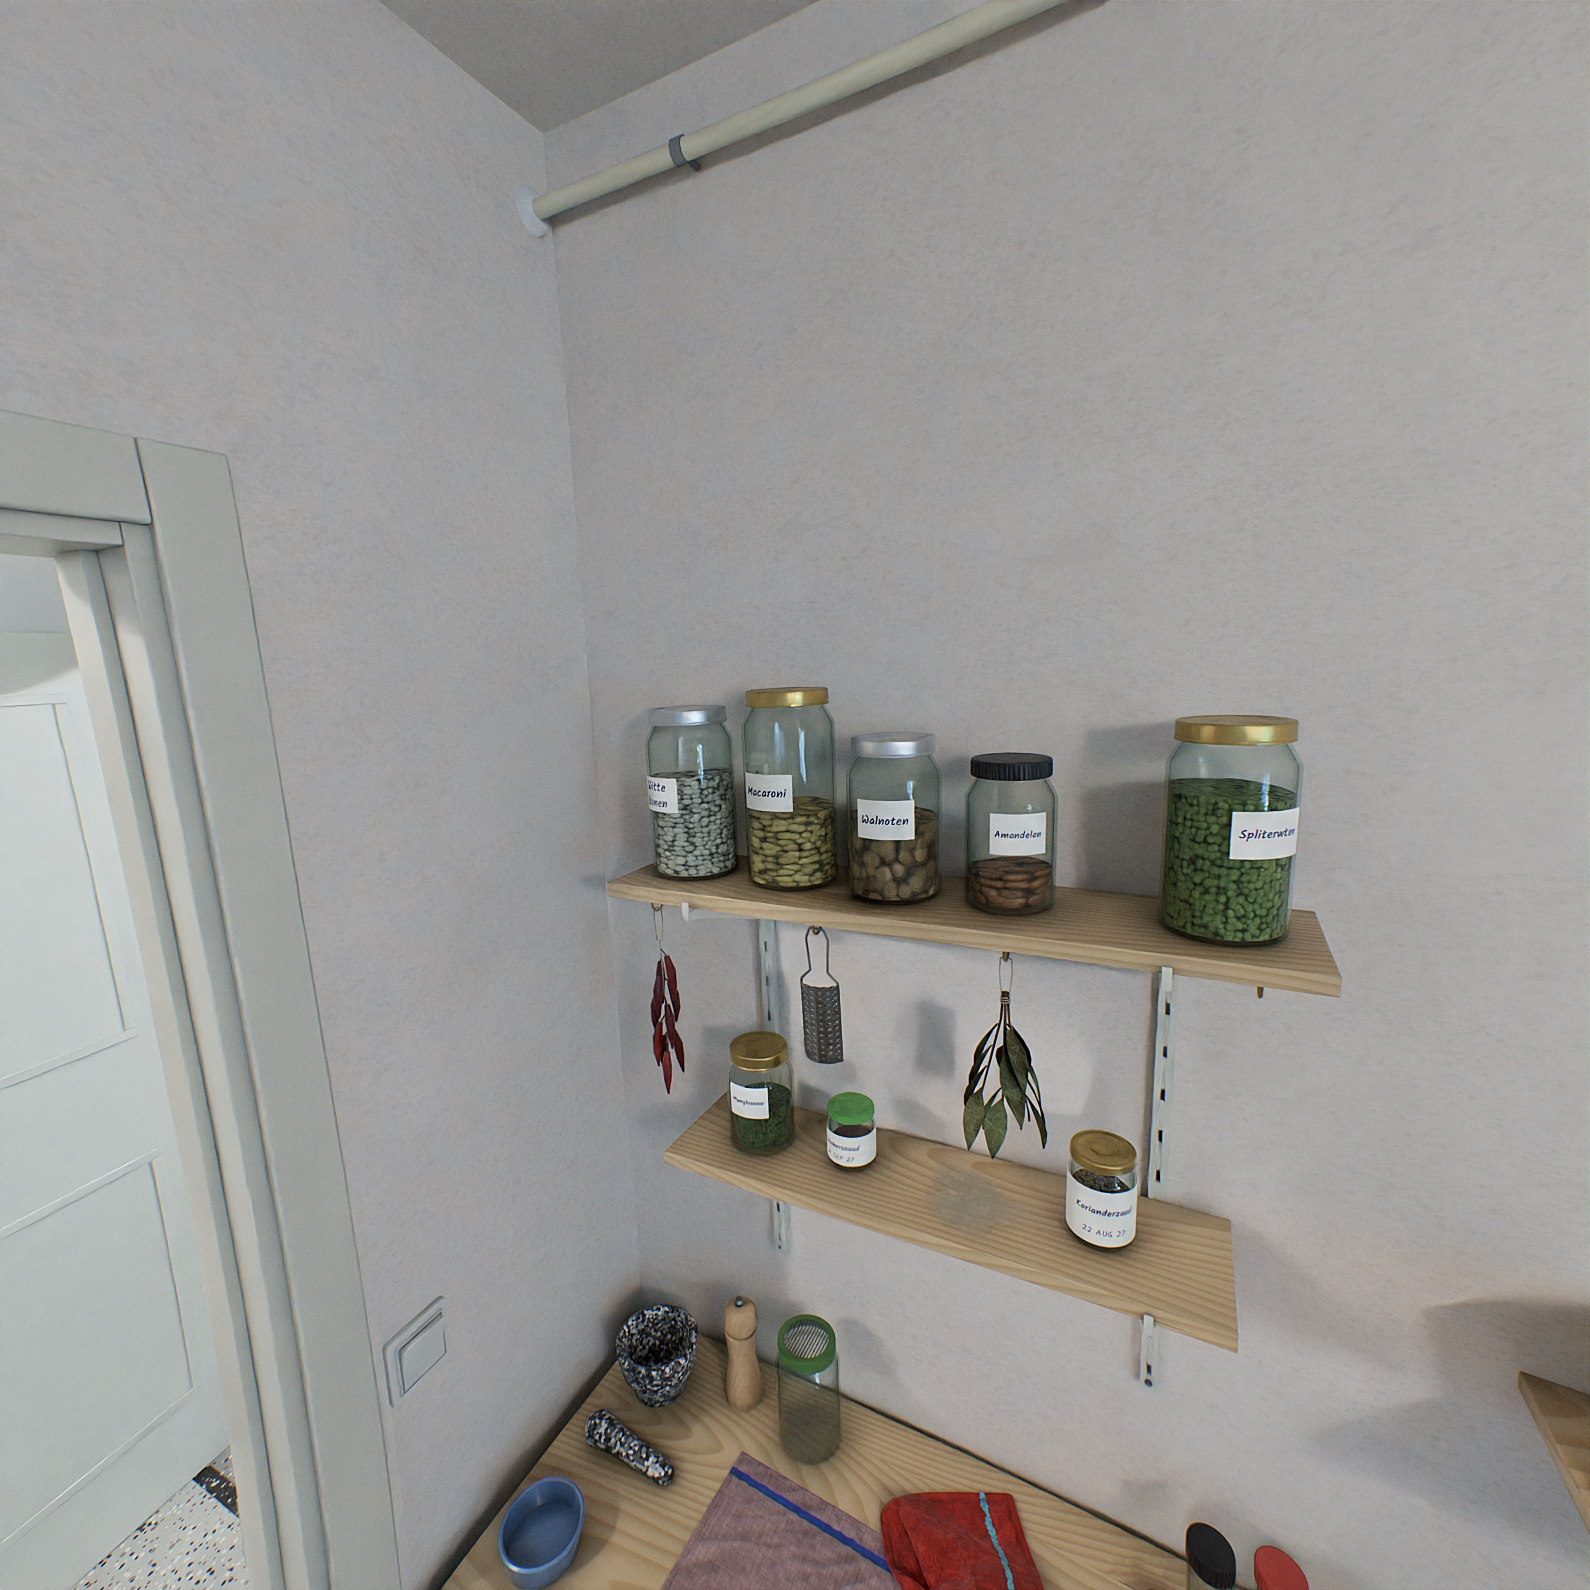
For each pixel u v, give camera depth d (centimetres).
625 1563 94.3
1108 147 72.5
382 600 83.3
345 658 80.0
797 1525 97.2
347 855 81.4
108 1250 176.3
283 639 74.5
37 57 58.7
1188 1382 90.6
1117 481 77.0
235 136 69.4
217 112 68.2
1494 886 69.4
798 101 80.2
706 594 100.9
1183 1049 84.0
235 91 69.4
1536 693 65.8
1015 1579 88.8
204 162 67.4
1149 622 78.0
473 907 96.3
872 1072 102.6
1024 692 84.9
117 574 64.6
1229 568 74.0
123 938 175.0
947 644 87.8
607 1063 120.6
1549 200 60.9
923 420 84.5
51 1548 173.0
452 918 93.6
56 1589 174.6
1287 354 69.2
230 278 69.2
